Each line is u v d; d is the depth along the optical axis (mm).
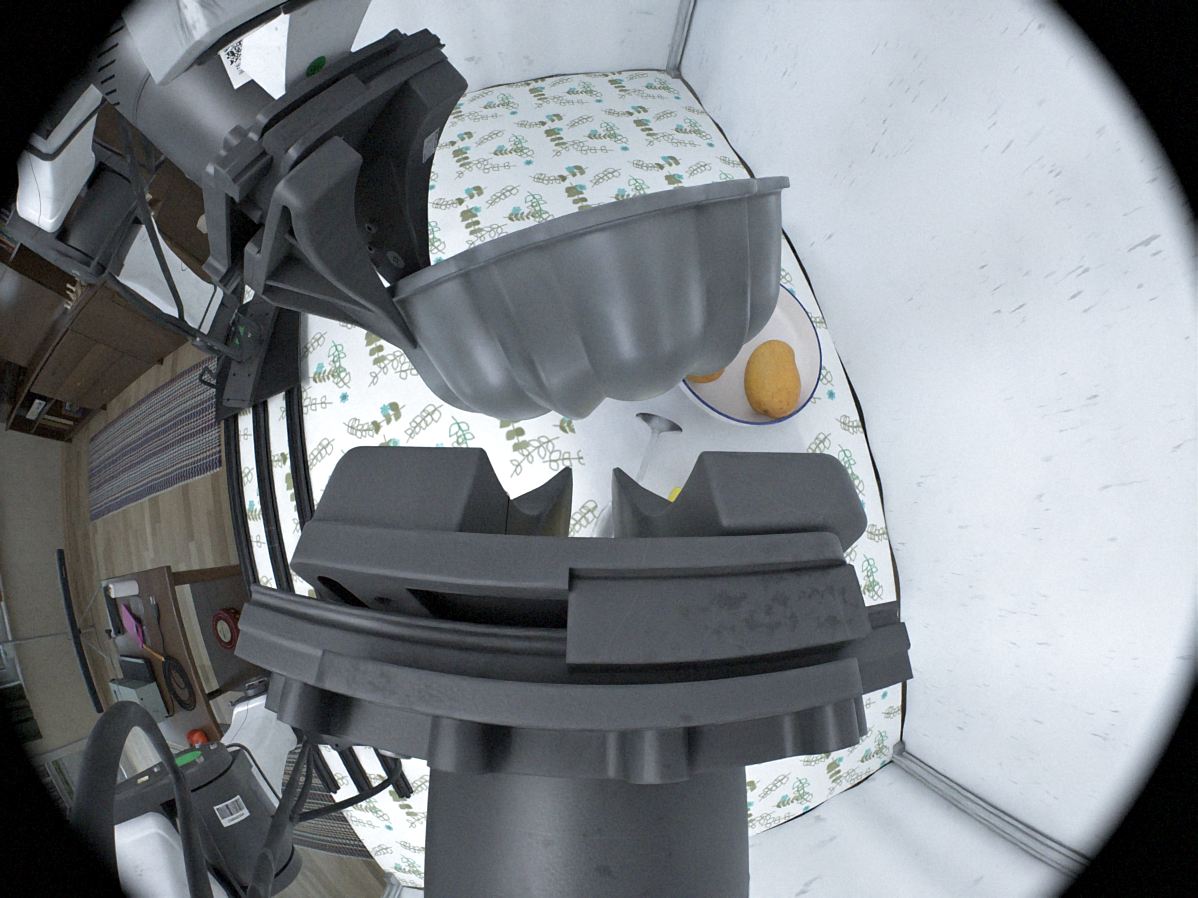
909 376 395
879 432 474
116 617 484
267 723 217
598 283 130
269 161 53
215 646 876
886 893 178
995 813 172
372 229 125
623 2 414
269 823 104
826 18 229
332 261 91
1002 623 269
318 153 56
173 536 1198
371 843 373
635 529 90
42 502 827
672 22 469
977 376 287
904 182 286
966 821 207
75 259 79
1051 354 185
